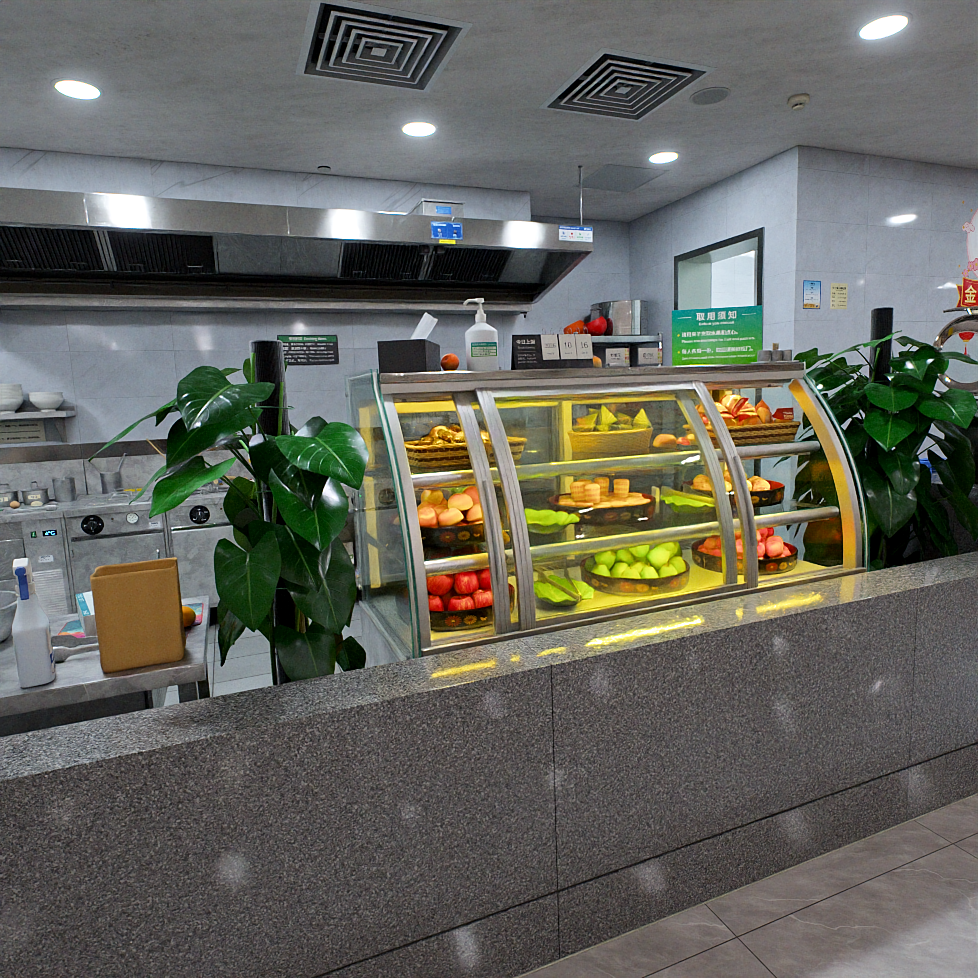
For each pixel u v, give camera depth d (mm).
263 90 2955
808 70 2974
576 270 5395
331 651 1558
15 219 3031
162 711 1313
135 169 3696
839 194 4059
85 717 1440
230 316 4460
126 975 1196
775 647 1714
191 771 1199
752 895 1739
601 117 3394
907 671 1924
